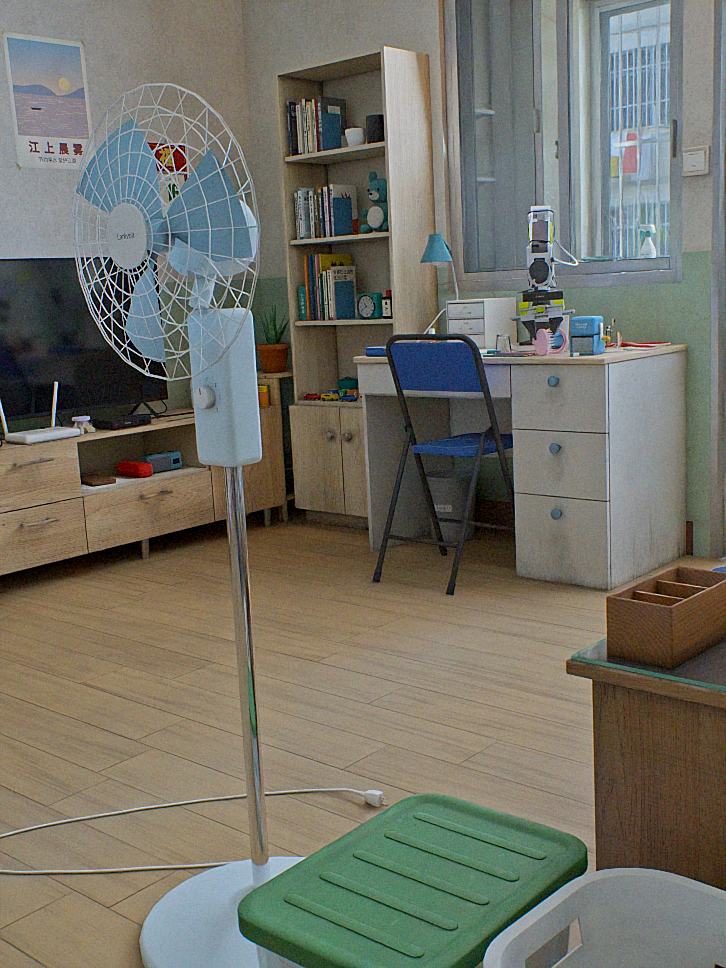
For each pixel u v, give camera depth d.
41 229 4.188
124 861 1.986
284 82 4.440
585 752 2.333
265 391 4.604
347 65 4.282
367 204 4.549
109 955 1.709
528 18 3.973
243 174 4.907
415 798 1.612
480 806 1.577
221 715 2.639
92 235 4.355
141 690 2.835
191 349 1.517
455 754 2.355
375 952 1.256
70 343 4.135
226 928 1.684
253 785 1.698
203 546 4.398
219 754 2.418
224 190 1.390
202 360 1.576
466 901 1.348
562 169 4.018
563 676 2.777
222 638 3.222
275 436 4.618
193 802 2.194
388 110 4.094
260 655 3.055
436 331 4.408
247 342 1.575
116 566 4.148
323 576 3.848
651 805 1.548
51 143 4.191
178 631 3.311
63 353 4.116
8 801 2.250
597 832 1.615
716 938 1.307
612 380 3.408
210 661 3.029
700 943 1.321
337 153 4.293
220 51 4.759
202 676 2.913
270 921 1.321
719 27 3.520
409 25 4.278
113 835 2.084
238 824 2.099
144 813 2.164
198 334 1.572
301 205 4.484
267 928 1.307
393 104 4.112
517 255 4.162
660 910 1.351
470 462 4.429
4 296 3.922
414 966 1.227
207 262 1.512
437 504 4.226
